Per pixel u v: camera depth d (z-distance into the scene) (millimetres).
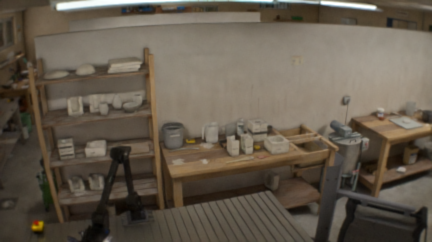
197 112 3439
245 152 3151
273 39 3434
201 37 3190
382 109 4115
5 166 4482
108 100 3103
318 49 3644
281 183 3923
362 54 3866
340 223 3463
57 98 2929
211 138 3363
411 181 4217
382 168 3691
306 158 3263
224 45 3291
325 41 3639
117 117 2764
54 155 2898
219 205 2322
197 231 2047
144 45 3042
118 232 2001
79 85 2963
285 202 3549
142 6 8546
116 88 3091
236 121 3617
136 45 3018
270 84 3598
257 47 3408
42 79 2565
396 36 3957
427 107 4617
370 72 3997
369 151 4453
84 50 2873
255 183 3978
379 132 3670
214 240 1968
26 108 6237
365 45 3837
